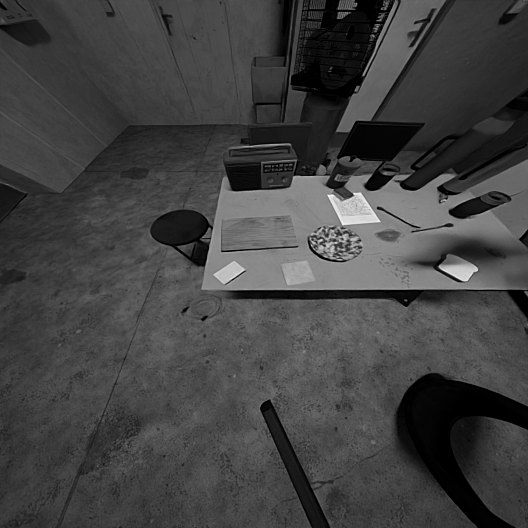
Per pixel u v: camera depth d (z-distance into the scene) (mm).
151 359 924
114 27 1546
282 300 1086
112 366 910
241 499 670
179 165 1911
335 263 459
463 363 896
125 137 2281
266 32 1560
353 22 702
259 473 704
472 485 680
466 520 637
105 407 822
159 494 679
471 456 721
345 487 682
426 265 452
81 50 1700
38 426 789
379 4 664
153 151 2080
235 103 2159
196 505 663
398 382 857
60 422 795
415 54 1197
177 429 777
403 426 773
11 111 1341
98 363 918
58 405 828
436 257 465
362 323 1007
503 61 1221
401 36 1133
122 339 978
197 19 1492
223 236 495
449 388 735
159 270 1218
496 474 694
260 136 798
